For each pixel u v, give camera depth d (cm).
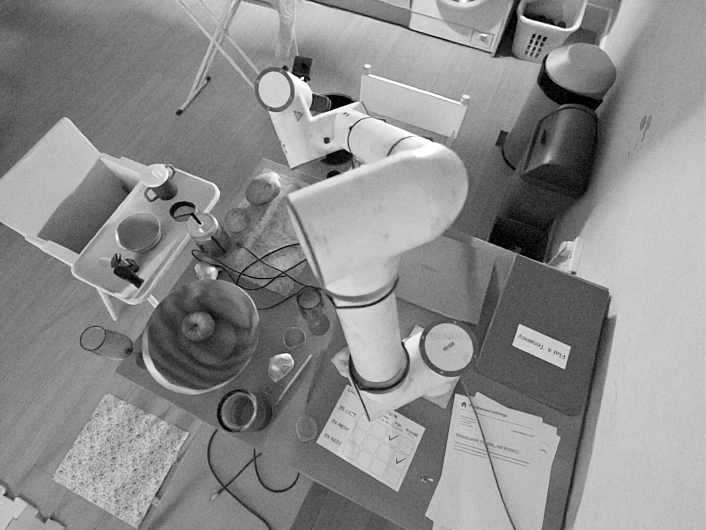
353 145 65.8
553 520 79.7
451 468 83.5
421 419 88.2
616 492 69.4
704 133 88.1
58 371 165.6
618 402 79.7
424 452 85.3
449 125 125.3
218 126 223.2
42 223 111.3
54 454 152.0
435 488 82.4
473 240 107.4
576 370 88.0
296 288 101.7
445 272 100.8
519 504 80.6
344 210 39.3
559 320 92.9
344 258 40.4
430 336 73.6
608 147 149.4
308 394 89.9
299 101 72.5
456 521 79.4
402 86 121.5
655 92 125.5
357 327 53.8
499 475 82.9
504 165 210.1
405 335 96.3
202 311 92.4
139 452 151.2
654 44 144.2
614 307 96.8
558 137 149.0
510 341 90.9
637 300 88.0
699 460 55.5
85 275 102.4
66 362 167.2
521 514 79.8
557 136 149.6
